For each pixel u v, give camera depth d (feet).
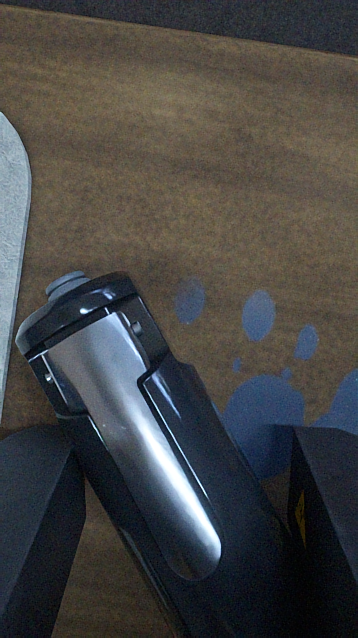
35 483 0.331
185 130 0.442
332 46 3.324
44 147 0.444
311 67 0.438
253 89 0.439
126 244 0.446
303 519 0.362
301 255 0.444
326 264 0.444
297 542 0.386
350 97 0.439
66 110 0.442
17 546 0.276
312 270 0.445
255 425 0.446
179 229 0.445
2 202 0.432
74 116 0.442
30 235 0.447
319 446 0.376
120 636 0.459
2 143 0.431
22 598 0.263
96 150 0.443
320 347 0.447
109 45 0.440
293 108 0.440
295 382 0.449
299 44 3.326
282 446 0.447
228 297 0.446
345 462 0.356
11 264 0.434
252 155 0.442
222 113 0.441
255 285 0.446
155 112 0.441
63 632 0.460
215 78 0.440
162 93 0.441
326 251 0.444
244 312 0.443
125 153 0.443
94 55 0.440
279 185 0.442
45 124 0.443
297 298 0.446
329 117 0.440
